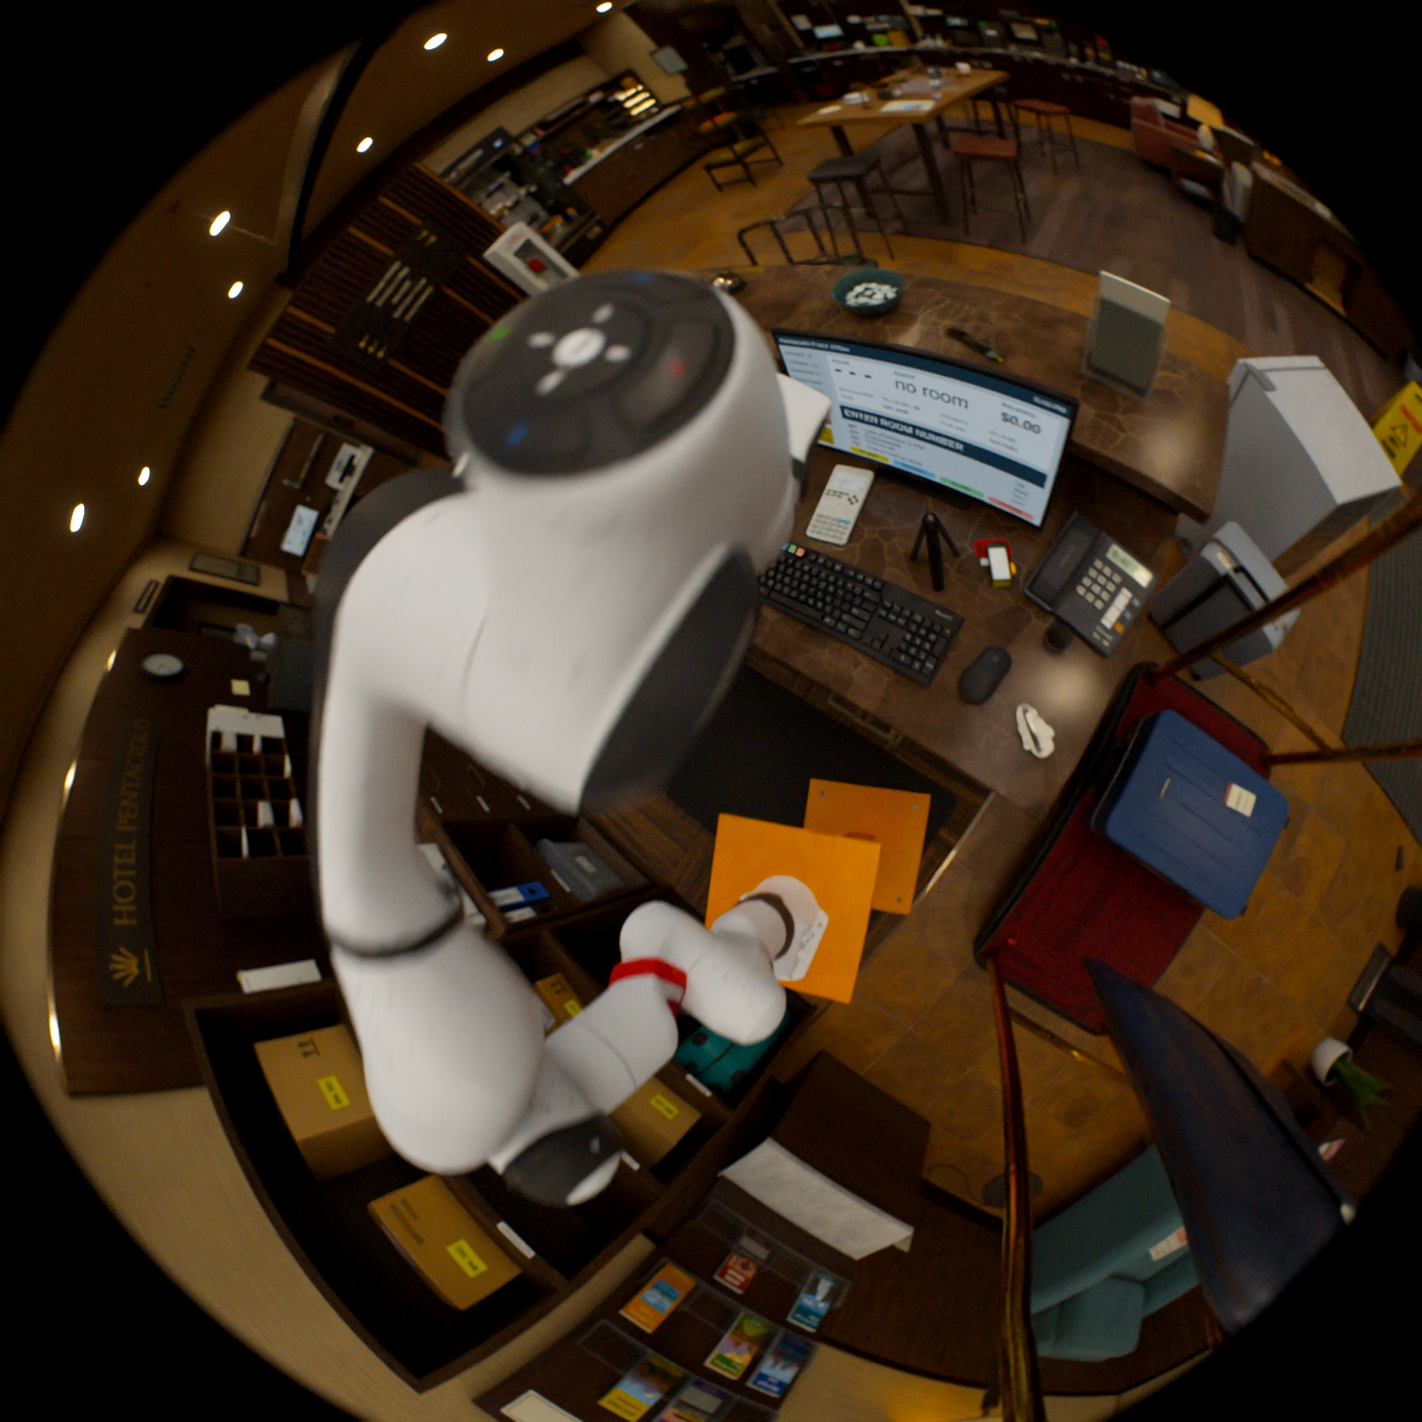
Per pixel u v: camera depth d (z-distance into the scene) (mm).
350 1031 654
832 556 854
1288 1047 643
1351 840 673
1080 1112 1092
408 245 1278
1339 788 743
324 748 154
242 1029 477
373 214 951
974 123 1357
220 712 1346
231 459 2201
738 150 1975
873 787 1636
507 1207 685
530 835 1866
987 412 501
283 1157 407
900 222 1719
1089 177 1010
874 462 784
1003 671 677
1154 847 830
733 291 780
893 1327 550
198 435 1742
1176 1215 409
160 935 559
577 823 2099
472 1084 157
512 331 75
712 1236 828
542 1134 238
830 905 842
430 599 126
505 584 104
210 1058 337
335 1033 634
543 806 1939
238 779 1044
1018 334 520
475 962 200
